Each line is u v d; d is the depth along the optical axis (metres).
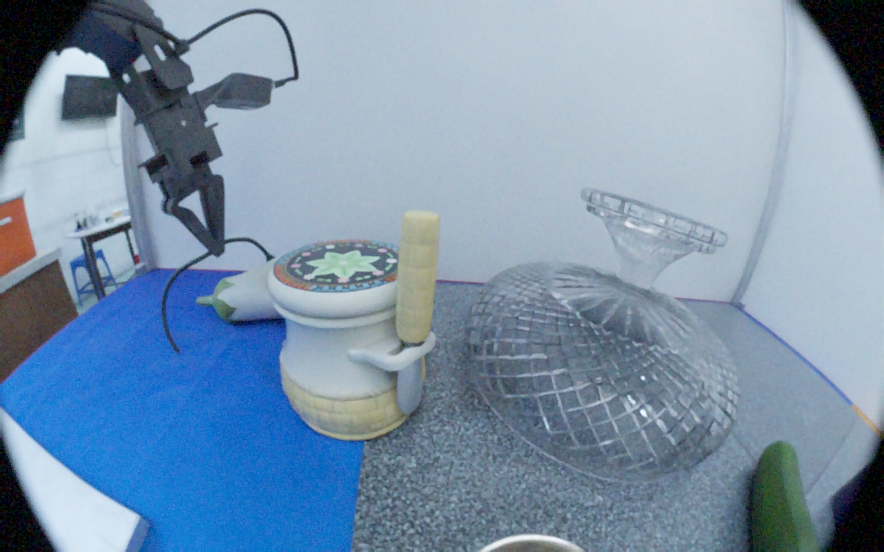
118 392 0.146
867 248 0.145
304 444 0.164
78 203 1.276
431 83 0.294
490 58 0.280
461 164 0.345
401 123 0.316
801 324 0.303
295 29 0.239
